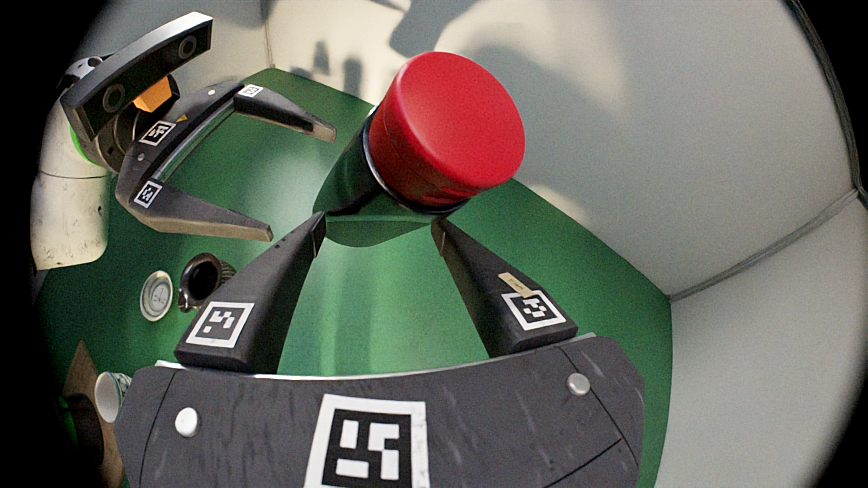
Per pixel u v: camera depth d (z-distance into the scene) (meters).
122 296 0.178
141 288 0.210
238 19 0.347
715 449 0.252
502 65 0.429
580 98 0.414
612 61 0.320
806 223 0.201
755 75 0.148
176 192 0.078
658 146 0.395
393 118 0.052
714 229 0.433
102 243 0.080
